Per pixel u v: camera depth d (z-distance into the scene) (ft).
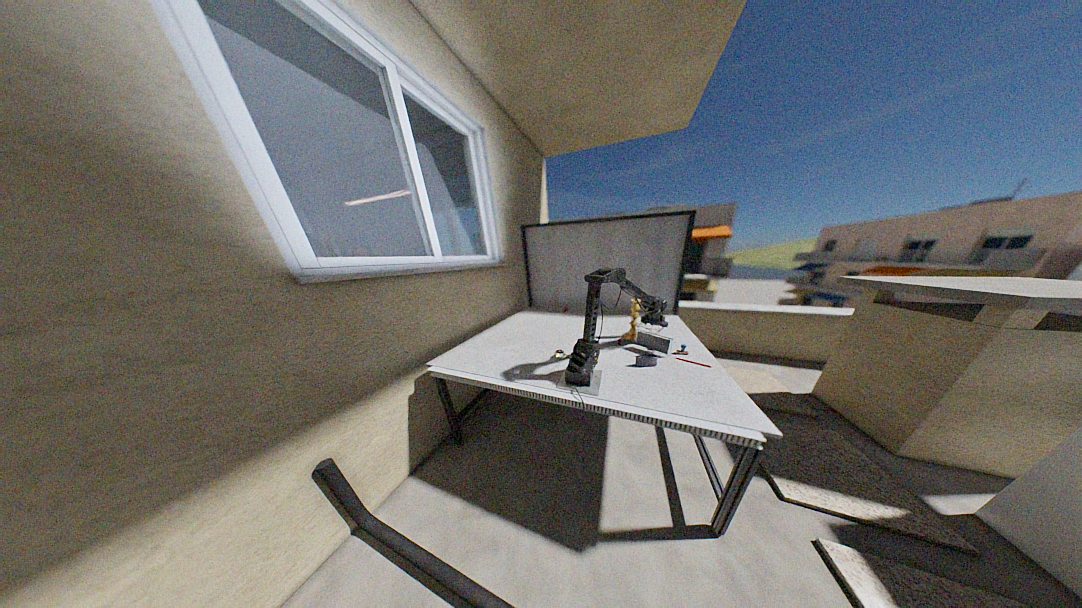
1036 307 2.135
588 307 2.276
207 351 1.538
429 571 2.062
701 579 2.079
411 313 3.008
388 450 2.841
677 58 3.584
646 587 2.039
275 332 1.835
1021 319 2.354
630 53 3.471
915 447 3.127
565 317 5.109
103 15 1.169
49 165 1.084
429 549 2.350
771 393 4.645
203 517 1.572
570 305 6.008
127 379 1.294
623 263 5.135
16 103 1.018
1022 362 2.466
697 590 2.012
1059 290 2.350
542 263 5.822
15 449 1.062
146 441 1.360
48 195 1.086
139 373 1.325
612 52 3.445
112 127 1.208
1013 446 2.755
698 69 3.812
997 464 2.876
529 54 3.439
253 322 1.721
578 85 4.093
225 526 1.666
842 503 2.606
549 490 2.908
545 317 5.157
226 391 1.626
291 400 1.956
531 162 6.201
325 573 2.191
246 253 1.665
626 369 2.724
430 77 3.019
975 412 2.762
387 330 2.716
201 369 1.521
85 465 1.206
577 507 2.703
